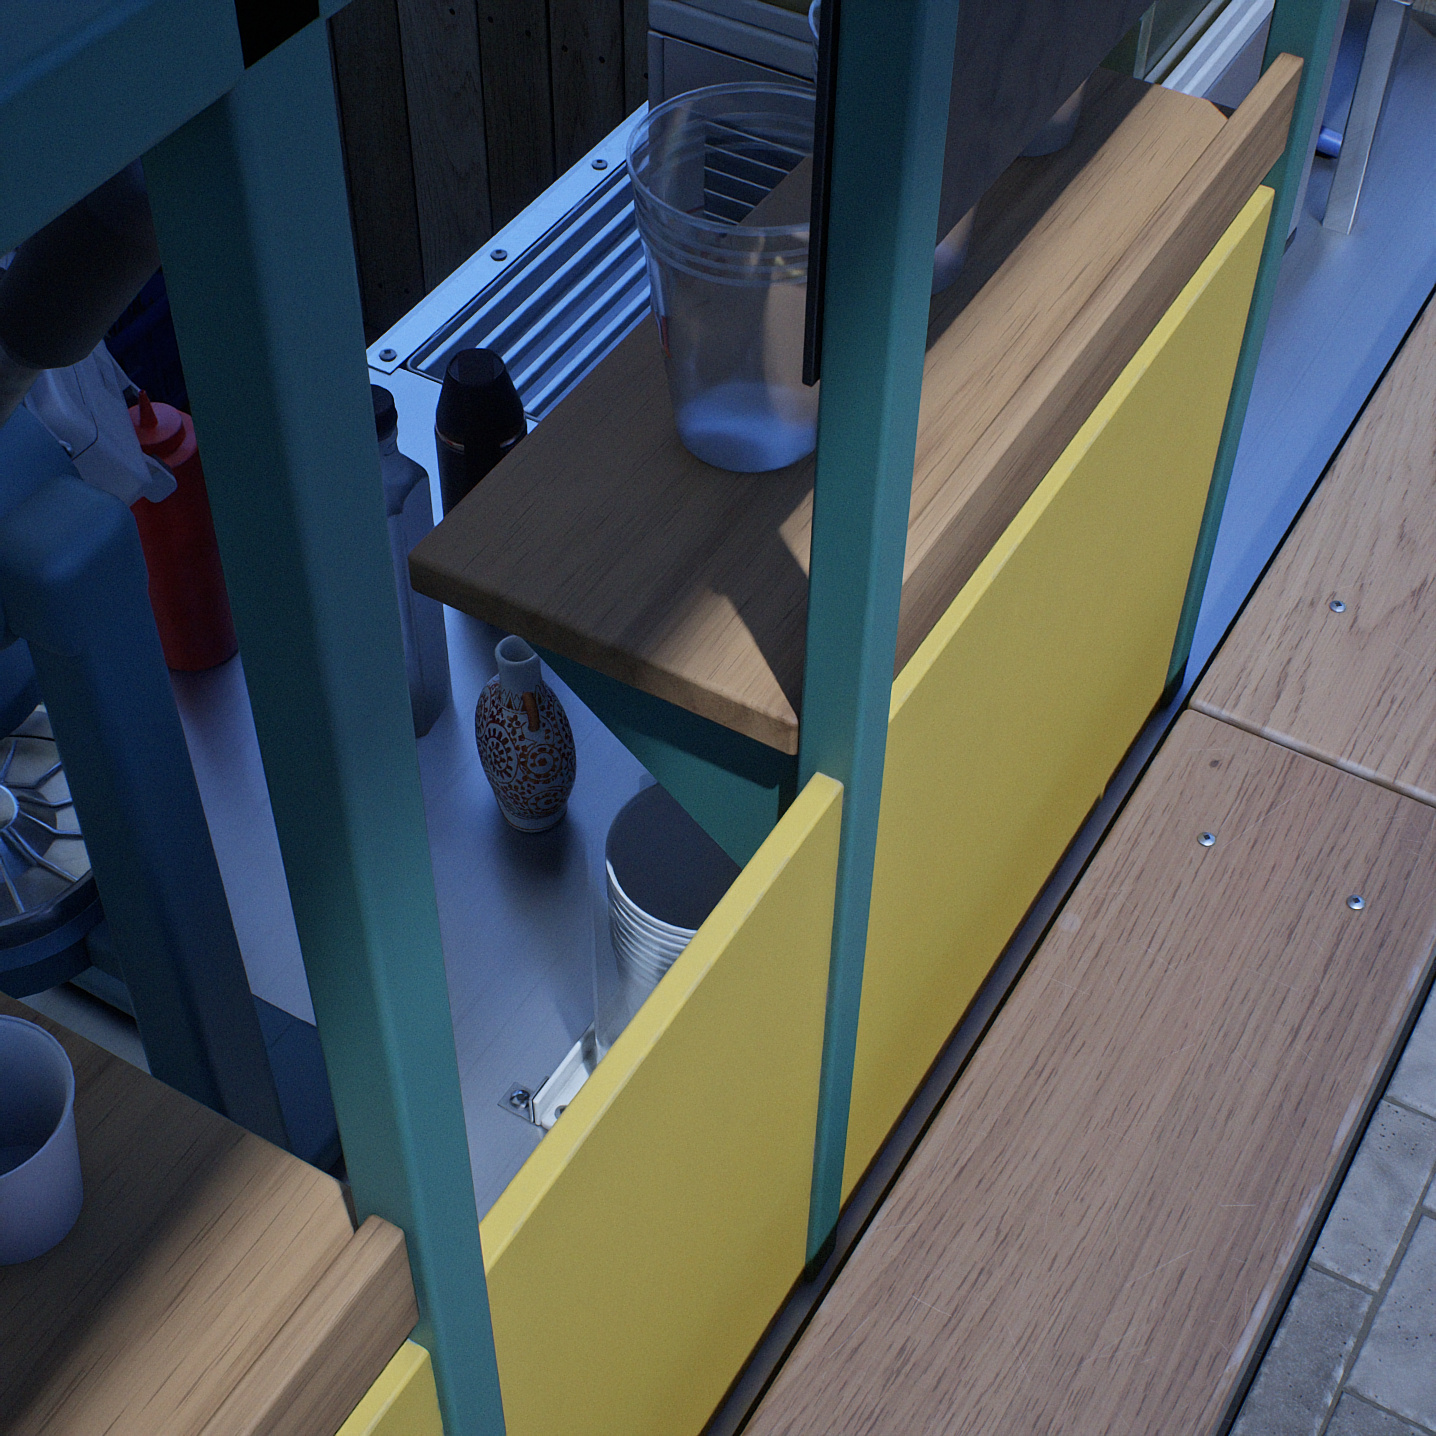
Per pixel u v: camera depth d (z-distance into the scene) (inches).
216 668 52.55
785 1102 35.57
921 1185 37.08
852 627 29.34
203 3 12.99
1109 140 41.29
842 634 29.53
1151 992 39.79
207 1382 24.47
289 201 14.49
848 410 26.86
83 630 30.29
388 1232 23.56
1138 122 41.72
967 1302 35.63
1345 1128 37.95
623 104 97.39
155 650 31.86
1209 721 44.27
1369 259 64.18
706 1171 33.04
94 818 33.58
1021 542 35.09
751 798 33.65
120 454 44.12
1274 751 43.75
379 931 19.82
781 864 30.57
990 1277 35.94
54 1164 24.47
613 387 36.21
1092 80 42.69
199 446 16.23
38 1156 23.88
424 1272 24.18
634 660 32.24
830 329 26.16
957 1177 37.19
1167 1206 36.85
